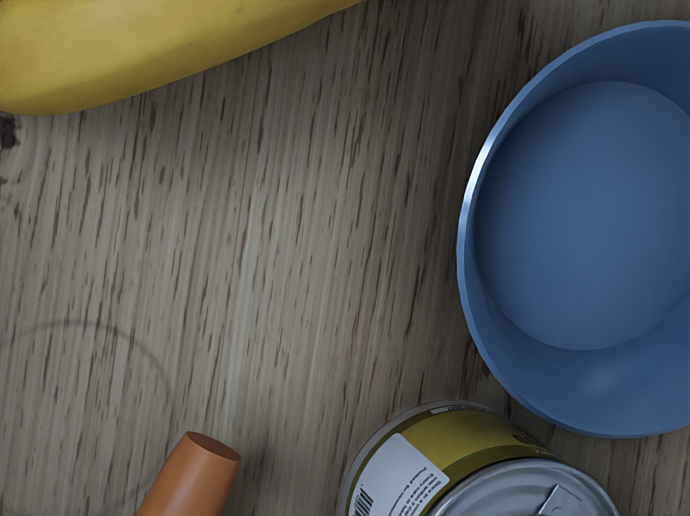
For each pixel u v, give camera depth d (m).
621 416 0.416
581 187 0.424
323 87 0.394
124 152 0.377
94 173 0.376
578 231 0.428
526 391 0.398
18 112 0.304
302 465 0.419
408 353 0.423
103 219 0.379
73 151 0.372
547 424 0.447
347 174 0.402
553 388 0.413
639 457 0.463
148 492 0.366
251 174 0.392
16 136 0.366
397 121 0.404
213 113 0.384
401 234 0.413
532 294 0.427
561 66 0.376
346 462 0.424
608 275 0.435
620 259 0.436
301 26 0.304
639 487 0.466
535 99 0.394
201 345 0.398
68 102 0.296
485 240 0.417
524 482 0.382
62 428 0.389
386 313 0.417
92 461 0.394
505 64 0.412
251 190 0.393
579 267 0.431
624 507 0.466
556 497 0.385
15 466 0.386
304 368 0.411
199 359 0.399
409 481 0.391
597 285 0.435
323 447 0.420
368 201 0.407
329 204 0.402
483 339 0.387
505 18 0.409
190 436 0.363
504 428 0.408
